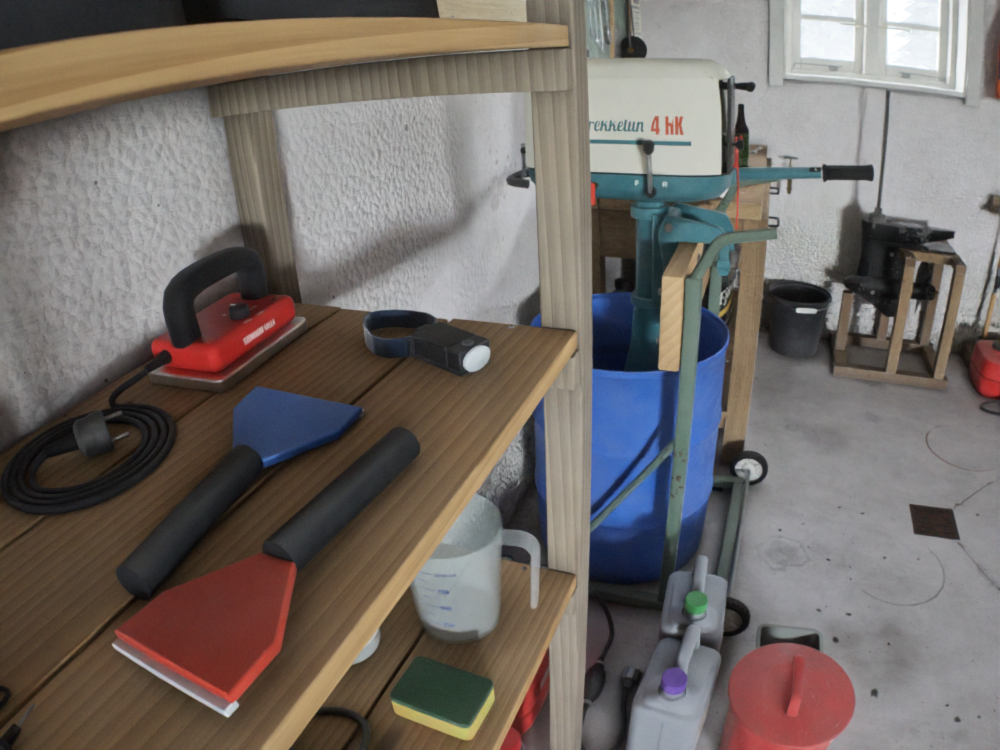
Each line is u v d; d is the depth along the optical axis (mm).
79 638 334
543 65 558
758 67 2503
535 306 1907
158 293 704
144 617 337
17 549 405
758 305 1819
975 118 2205
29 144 517
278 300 699
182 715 291
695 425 1466
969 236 2421
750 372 1916
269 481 477
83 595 367
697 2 2477
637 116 1240
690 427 1305
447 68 592
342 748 620
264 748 277
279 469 497
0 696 288
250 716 293
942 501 1791
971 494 1798
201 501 415
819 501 1874
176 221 712
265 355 662
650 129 1241
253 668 296
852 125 2446
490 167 1502
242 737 281
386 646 747
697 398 1435
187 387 620
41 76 149
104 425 505
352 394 591
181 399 603
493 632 760
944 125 2276
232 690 283
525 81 570
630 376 1372
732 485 1946
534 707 1249
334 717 655
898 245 2349
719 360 1454
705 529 1822
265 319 670
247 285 700
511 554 1797
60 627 340
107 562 396
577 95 583
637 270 1485
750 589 1596
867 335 2779
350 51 279
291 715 296
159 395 613
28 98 147
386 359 652
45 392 577
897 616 1433
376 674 709
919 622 1401
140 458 500
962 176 2331
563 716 996
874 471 1972
